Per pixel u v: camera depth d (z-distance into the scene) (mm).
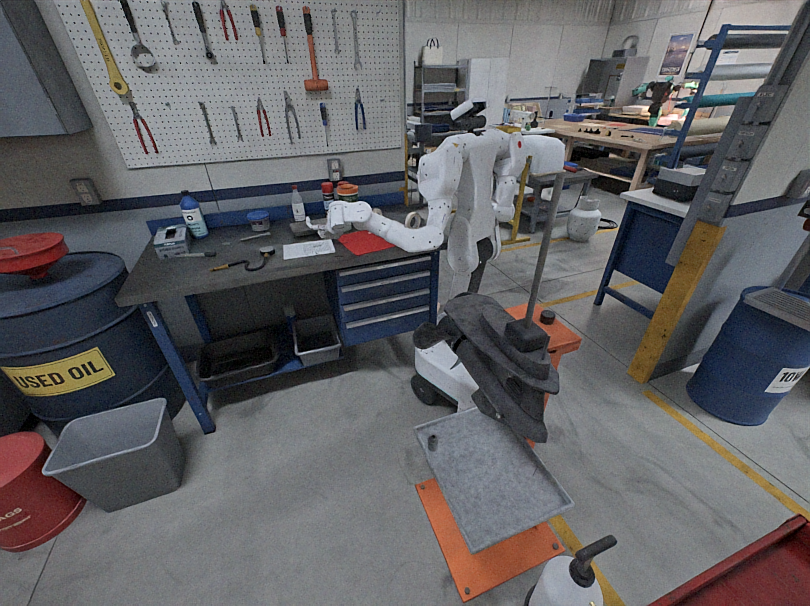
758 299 1584
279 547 1434
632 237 2517
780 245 1875
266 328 2346
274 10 1618
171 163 1770
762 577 621
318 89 1793
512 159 1501
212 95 1692
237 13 1580
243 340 2124
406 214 2125
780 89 1311
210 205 1936
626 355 2365
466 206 1495
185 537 1473
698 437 1834
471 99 1299
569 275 3306
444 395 1827
